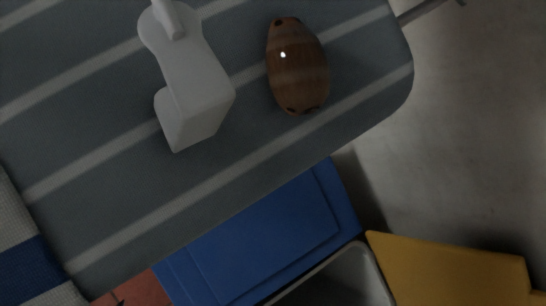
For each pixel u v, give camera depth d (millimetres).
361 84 195
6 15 138
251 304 615
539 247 428
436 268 566
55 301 144
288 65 158
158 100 157
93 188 152
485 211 493
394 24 203
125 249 157
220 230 591
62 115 147
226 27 171
